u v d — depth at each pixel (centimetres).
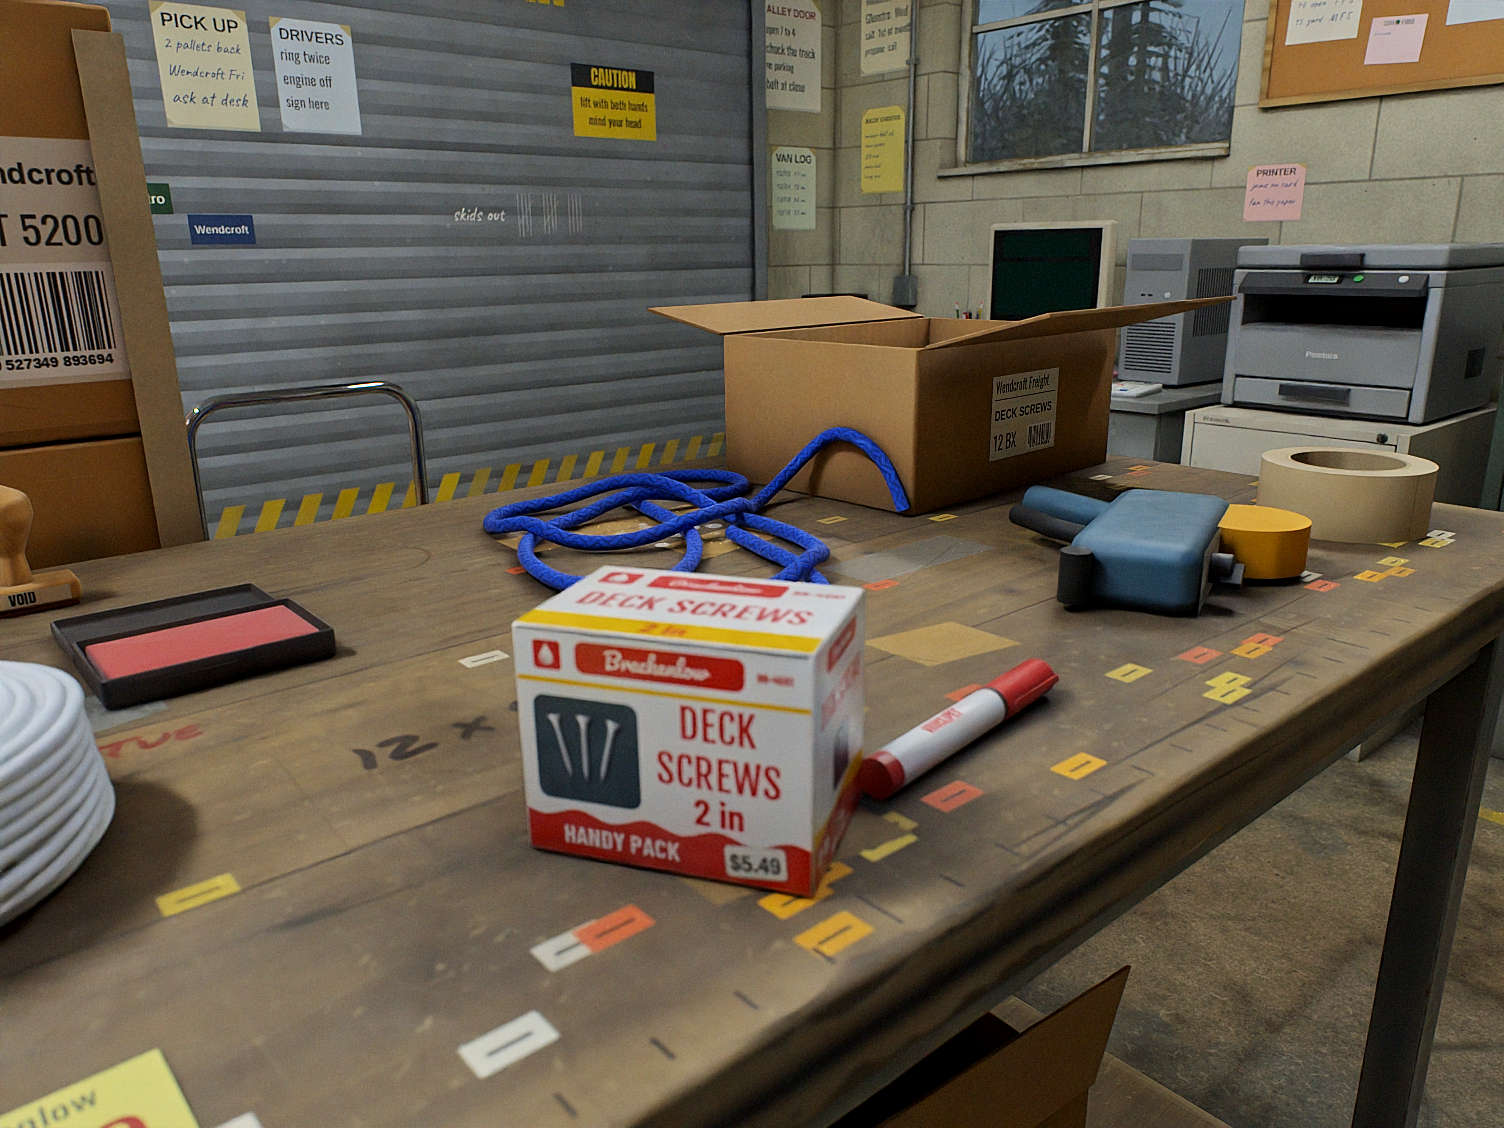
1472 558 72.1
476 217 308.8
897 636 59.2
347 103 280.1
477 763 45.3
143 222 76.5
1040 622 61.2
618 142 333.7
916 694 51.6
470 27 297.2
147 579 71.7
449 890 36.4
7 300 72.8
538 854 38.4
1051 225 308.2
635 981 31.7
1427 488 75.7
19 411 74.7
